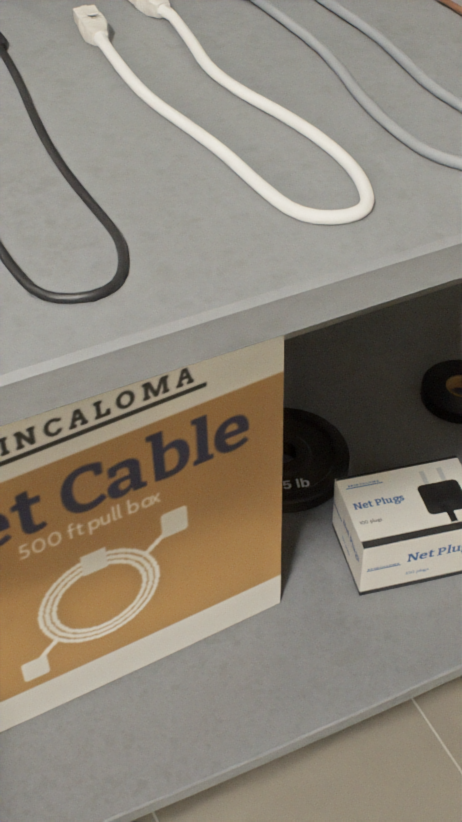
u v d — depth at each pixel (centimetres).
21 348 38.2
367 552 88.3
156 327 38.8
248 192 45.0
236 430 76.0
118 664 85.7
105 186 45.6
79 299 39.7
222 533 82.2
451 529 89.2
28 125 49.7
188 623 87.0
